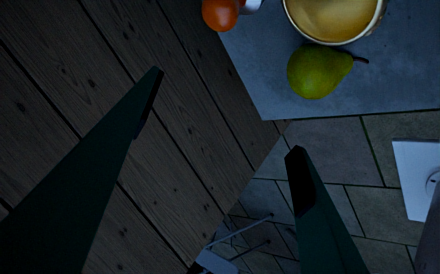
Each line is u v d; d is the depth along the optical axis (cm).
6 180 43.2
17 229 5.2
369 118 159.0
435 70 41.3
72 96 49.0
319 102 53.4
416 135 151.9
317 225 10.9
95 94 51.3
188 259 63.3
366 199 194.7
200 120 65.5
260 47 52.5
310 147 191.3
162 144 59.5
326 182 203.2
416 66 42.1
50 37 47.0
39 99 46.0
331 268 9.5
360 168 181.9
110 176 7.1
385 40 42.1
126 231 54.7
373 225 206.1
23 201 5.6
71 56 48.9
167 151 60.2
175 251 61.5
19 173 44.3
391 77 44.7
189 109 63.7
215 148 68.2
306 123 181.3
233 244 331.2
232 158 71.5
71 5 48.9
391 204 187.1
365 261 234.5
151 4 58.1
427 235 57.5
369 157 173.8
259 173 232.8
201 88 65.8
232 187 71.5
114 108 9.0
